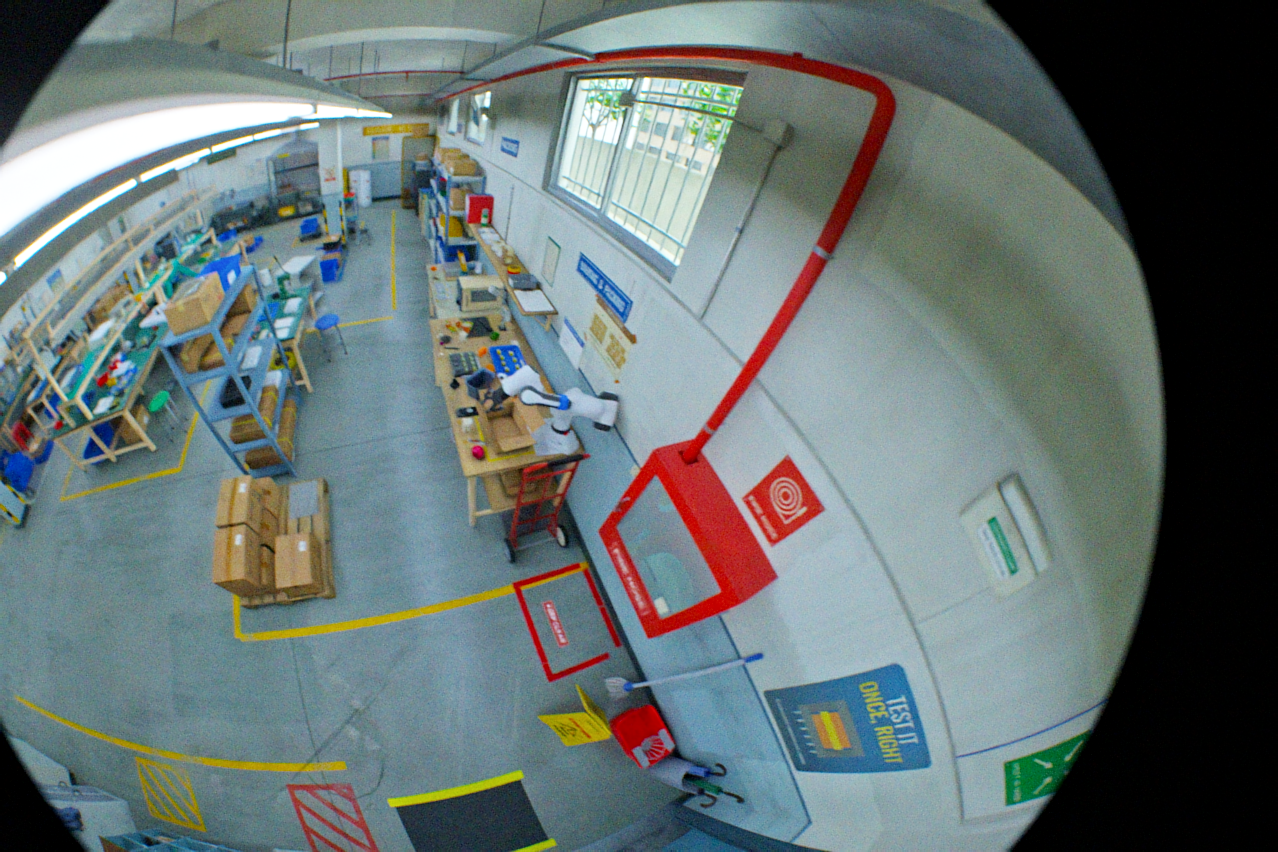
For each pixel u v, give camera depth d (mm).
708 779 1271
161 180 2553
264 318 2670
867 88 278
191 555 1833
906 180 366
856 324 650
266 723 1316
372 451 2900
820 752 707
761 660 1077
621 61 1033
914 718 405
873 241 527
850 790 507
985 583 321
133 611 1279
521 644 2146
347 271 4926
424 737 1605
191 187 4516
